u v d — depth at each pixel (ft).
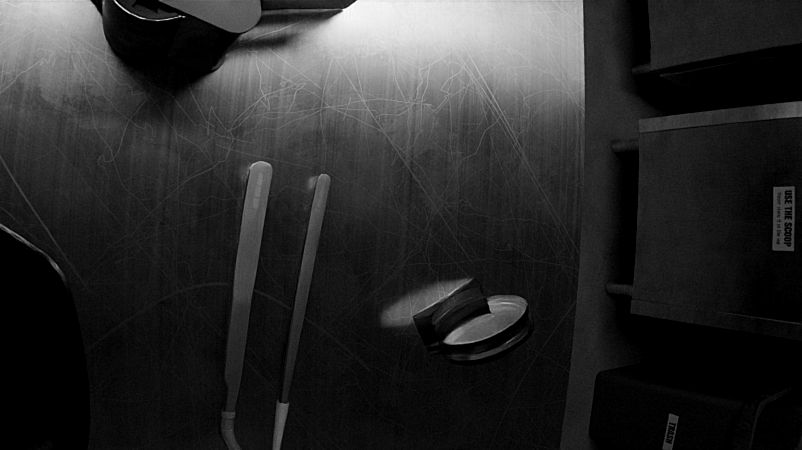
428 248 0.948
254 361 0.810
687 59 4.533
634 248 5.629
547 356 1.094
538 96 1.057
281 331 0.830
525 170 1.045
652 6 4.859
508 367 1.045
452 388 0.985
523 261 1.051
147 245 0.728
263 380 0.817
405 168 0.921
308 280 0.823
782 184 3.557
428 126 0.939
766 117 3.669
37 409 0.341
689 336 6.289
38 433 0.342
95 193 0.687
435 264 0.956
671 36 4.681
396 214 0.917
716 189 4.121
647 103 5.698
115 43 0.643
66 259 0.670
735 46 4.051
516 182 1.035
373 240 0.898
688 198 4.379
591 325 5.345
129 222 0.714
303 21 0.823
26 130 0.630
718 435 3.976
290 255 0.833
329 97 0.852
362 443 0.902
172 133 0.738
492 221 1.011
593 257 5.310
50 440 0.361
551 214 1.082
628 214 5.559
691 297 4.308
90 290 0.688
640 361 5.795
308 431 0.854
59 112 0.653
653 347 5.903
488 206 1.006
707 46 4.320
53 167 0.655
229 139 0.779
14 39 0.607
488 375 1.023
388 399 0.923
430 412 0.964
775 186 3.615
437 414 0.972
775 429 4.580
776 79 4.416
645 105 5.680
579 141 1.115
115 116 0.695
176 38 0.628
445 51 0.950
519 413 1.066
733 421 3.861
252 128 0.795
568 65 1.096
